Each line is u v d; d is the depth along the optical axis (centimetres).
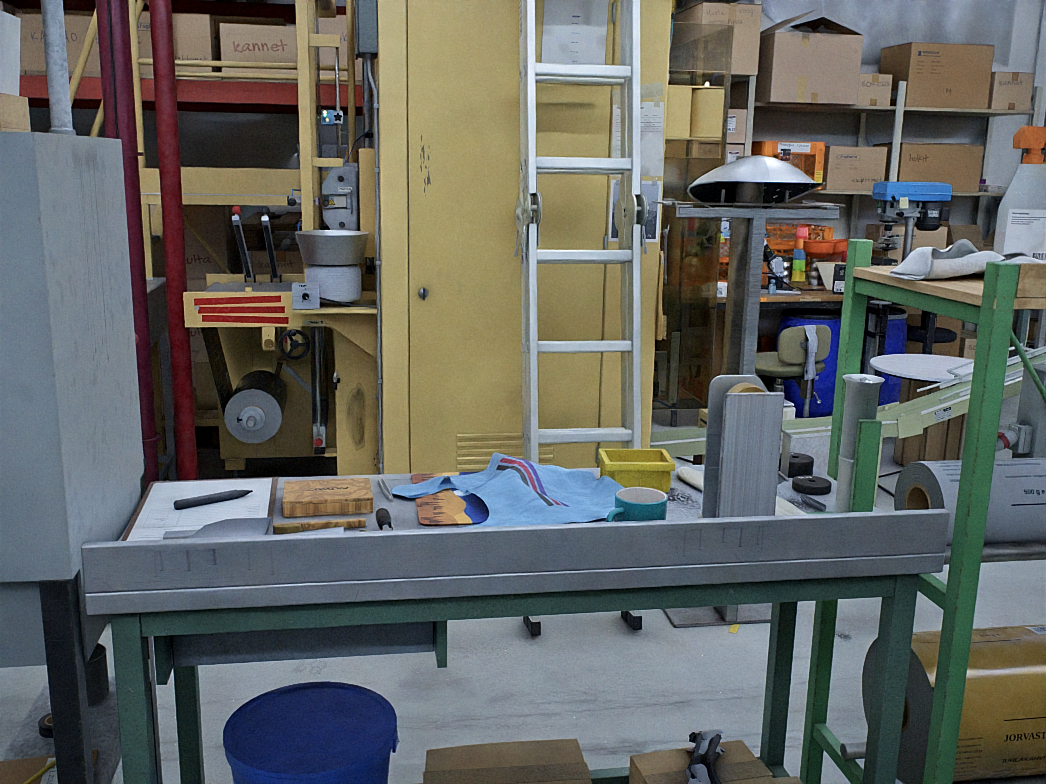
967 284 169.3
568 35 326.0
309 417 431.1
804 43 621.1
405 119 324.3
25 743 169.1
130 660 145.8
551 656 304.9
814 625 214.6
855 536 157.4
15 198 127.7
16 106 136.8
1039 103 664.0
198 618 146.3
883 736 169.7
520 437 354.4
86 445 148.2
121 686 146.5
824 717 216.9
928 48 646.2
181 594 142.2
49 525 137.6
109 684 188.4
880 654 168.8
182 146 637.5
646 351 354.9
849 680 294.0
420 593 148.0
